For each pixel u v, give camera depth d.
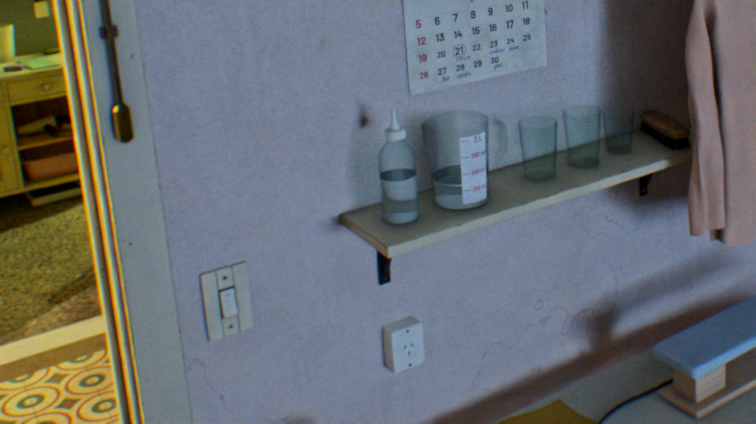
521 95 1.800
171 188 1.441
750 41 1.766
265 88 1.503
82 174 1.413
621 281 2.033
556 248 1.911
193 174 1.457
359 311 1.666
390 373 1.724
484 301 1.825
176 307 1.456
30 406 3.334
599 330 2.017
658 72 2.001
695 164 1.748
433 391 1.787
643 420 1.743
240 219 1.512
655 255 2.081
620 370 1.903
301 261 1.586
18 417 3.273
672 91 2.034
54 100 5.412
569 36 1.846
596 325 2.009
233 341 1.537
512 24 1.758
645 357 1.945
